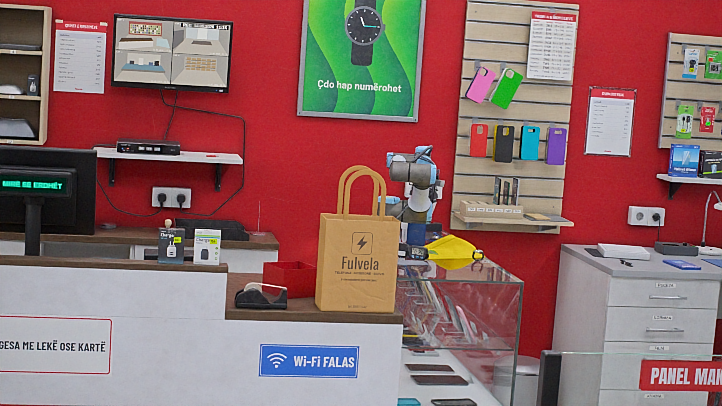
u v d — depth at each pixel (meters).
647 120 5.782
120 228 5.355
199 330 3.665
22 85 5.257
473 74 5.585
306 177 5.535
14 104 5.262
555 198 5.748
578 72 5.691
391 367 3.786
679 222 5.881
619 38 5.704
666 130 5.785
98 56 5.301
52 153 3.684
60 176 3.600
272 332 3.705
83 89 5.308
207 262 3.654
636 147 5.791
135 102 5.358
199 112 5.412
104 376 3.634
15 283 3.552
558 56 5.611
